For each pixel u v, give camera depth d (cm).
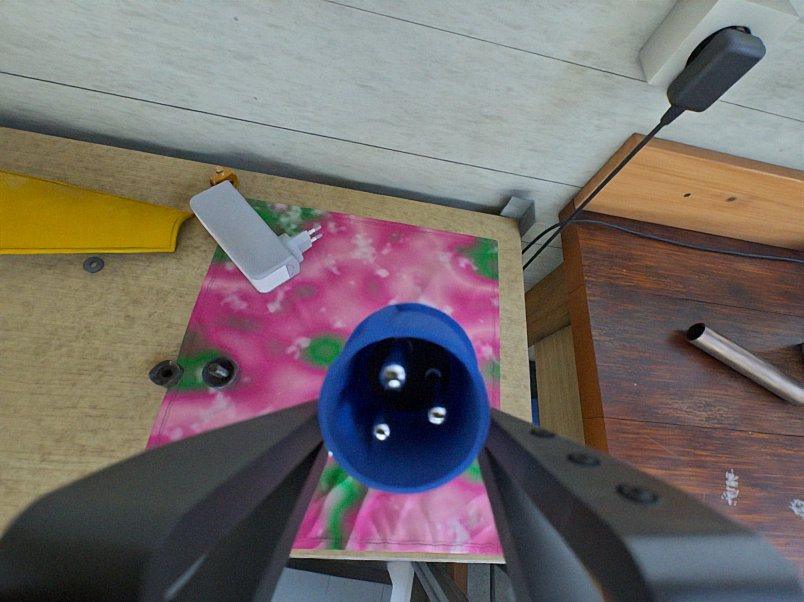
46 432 31.2
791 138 37.9
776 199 43.8
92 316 35.5
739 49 24.4
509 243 48.9
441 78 34.5
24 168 40.0
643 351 41.4
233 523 5.5
